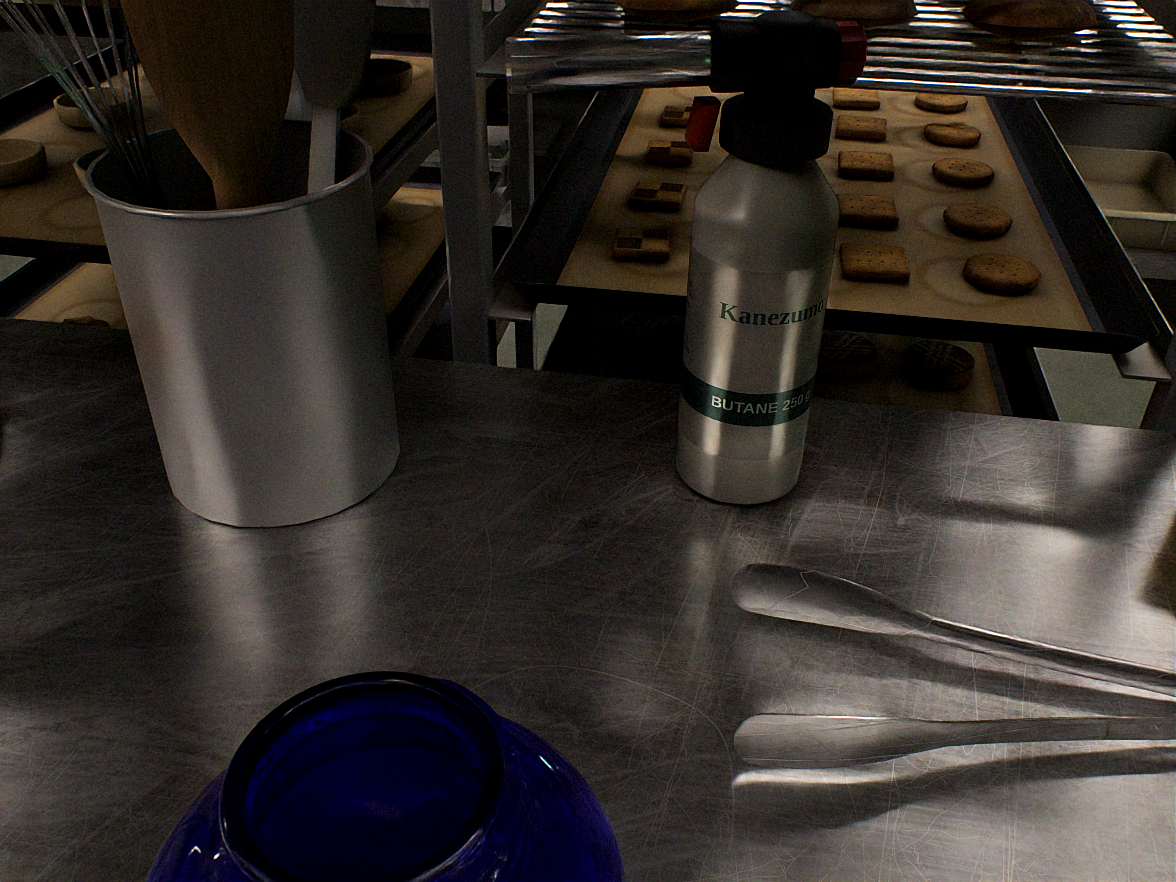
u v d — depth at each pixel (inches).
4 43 99.53
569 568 19.65
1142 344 25.10
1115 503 21.47
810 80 17.32
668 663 17.71
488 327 27.33
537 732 16.47
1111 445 23.20
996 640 17.40
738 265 18.37
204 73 15.42
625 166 35.63
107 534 20.32
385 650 17.88
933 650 18.02
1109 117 112.20
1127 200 103.47
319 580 19.31
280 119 16.29
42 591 18.99
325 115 19.81
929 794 15.60
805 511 21.14
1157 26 26.40
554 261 29.65
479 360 27.76
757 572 18.09
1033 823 15.21
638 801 15.45
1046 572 19.70
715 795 15.55
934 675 17.55
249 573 19.44
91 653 17.75
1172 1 27.39
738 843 14.89
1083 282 28.88
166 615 18.52
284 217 17.32
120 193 19.54
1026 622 18.60
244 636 18.12
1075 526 20.84
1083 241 30.37
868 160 35.28
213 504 20.34
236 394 18.76
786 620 18.58
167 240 17.17
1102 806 15.46
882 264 28.55
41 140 37.15
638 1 25.30
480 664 17.64
